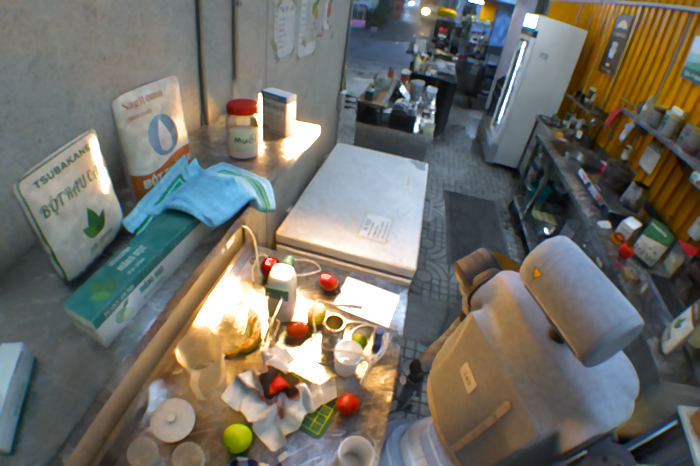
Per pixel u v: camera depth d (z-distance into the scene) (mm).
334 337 910
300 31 1216
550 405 521
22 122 356
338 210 1545
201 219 435
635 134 2291
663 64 1982
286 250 1421
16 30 303
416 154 2331
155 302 383
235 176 564
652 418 1141
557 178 2710
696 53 1588
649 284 1402
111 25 448
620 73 2611
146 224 487
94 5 403
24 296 349
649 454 1334
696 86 1623
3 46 294
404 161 2030
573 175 2312
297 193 1785
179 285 410
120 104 420
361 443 702
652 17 2084
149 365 795
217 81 804
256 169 656
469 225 3094
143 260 368
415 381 1177
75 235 361
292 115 765
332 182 1732
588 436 447
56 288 370
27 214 298
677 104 1796
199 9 631
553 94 3480
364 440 690
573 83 3626
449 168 3998
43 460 219
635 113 2088
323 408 836
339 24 1686
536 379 547
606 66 2840
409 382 1200
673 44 1834
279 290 932
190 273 428
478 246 2852
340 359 953
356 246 1365
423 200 1707
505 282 686
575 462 465
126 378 705
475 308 747
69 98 421
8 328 310
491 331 666
